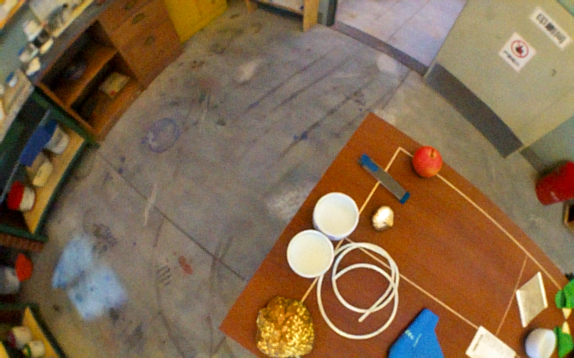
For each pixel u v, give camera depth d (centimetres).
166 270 128.4
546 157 142.1
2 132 54.6
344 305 48.1
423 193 53.4
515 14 72.4
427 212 52.6
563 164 132.8
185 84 151.4
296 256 47.9
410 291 49.3
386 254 49.9
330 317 47.5
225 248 133.1
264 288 47.7
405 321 48.2
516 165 157.5
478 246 52.1
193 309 125.8
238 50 159.4
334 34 167.9
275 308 44.8
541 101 99.7
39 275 117.3
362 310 47.4
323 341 46.6
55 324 112.6
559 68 75.0
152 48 127.4
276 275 48.3
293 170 143.4
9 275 100.0
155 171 138.3
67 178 132.9
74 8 72.1
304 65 158.9
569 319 50.3
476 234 52.6
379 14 178.6
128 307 122.3
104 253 126.6
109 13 78.1
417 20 181.8
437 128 156.2
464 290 50.0
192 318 124.8
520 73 98.5
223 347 123.3
